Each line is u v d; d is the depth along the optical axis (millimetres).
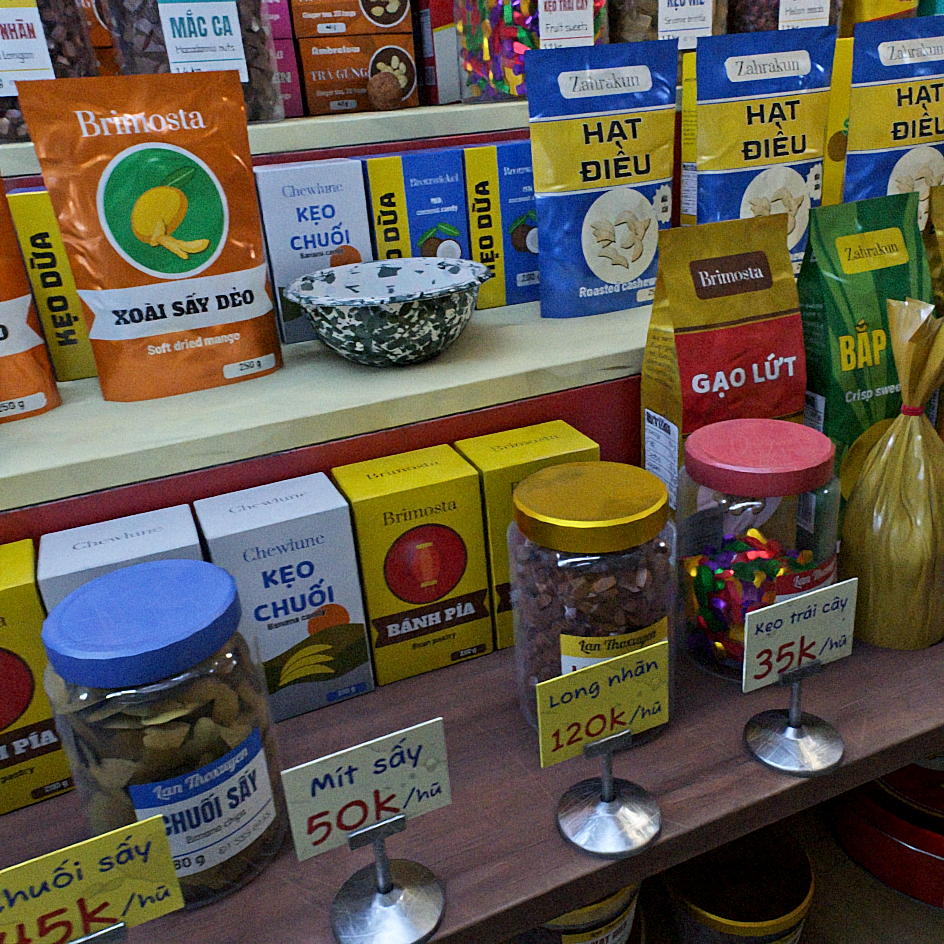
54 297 686
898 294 669
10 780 525
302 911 450
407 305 630
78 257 612
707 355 622
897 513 577
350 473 599
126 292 618
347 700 602
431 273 749
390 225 771
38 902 368
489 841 482
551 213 748
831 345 655
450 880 460
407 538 582
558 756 459
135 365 637
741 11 1008
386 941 424
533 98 720
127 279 617
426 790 431
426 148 829
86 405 647
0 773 521
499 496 598
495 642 643
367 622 600
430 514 582
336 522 556
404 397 617
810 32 794
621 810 481
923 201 872
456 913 442
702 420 632
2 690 506
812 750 516
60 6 743
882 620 603
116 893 381
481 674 617
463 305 661
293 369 695
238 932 442
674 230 614
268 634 562
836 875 774
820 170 826
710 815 487
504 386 645
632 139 749
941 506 579
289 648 571
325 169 732
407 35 1053
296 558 553
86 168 596
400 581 590
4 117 753
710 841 490
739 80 780
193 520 586
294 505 558
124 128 603
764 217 632
